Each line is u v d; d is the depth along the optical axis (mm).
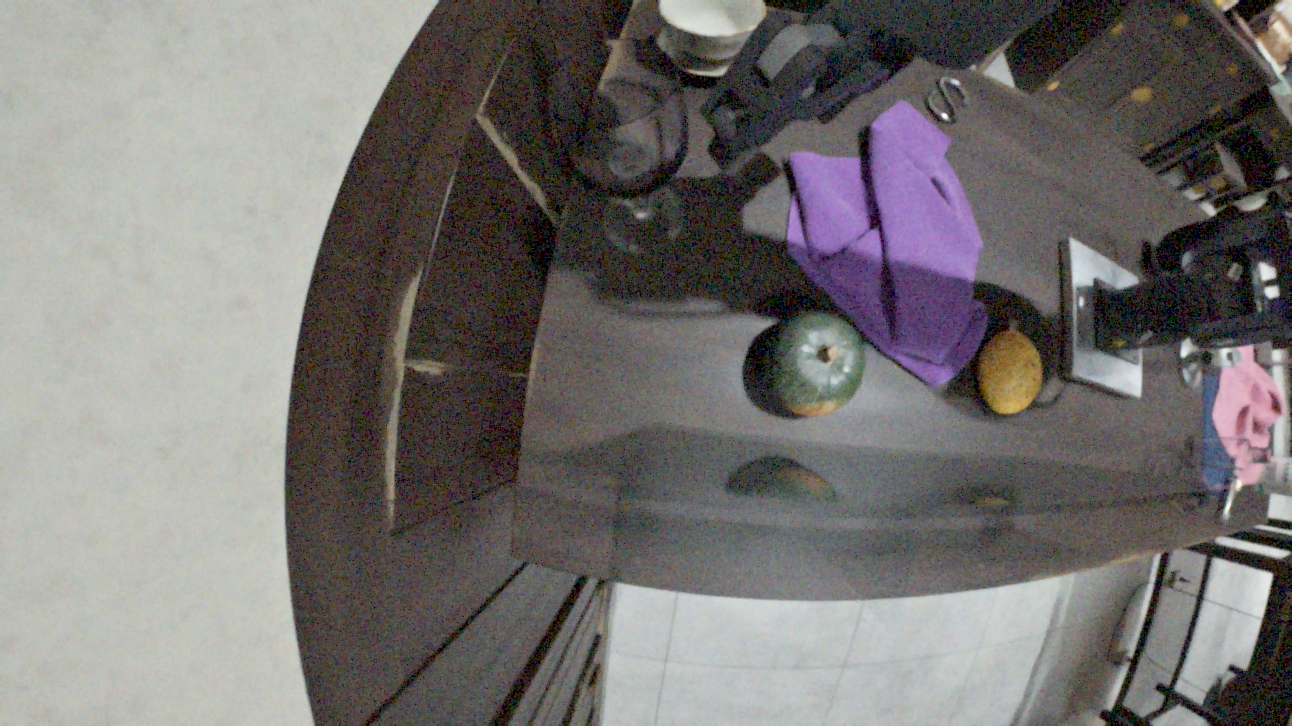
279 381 89
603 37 327
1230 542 931
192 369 56
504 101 199
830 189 288
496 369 267
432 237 170
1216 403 270
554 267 288
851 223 281
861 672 948
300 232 90
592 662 733
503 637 279
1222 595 888
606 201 295
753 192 296
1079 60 836
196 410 58
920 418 276
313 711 79
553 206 321
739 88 118
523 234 275
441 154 158
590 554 264
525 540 265
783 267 289
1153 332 208
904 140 301
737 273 288
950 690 925
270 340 84
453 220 184
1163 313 192
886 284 280
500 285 254
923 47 89
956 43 83
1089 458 269
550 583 424
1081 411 275
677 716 933
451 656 191
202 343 59
